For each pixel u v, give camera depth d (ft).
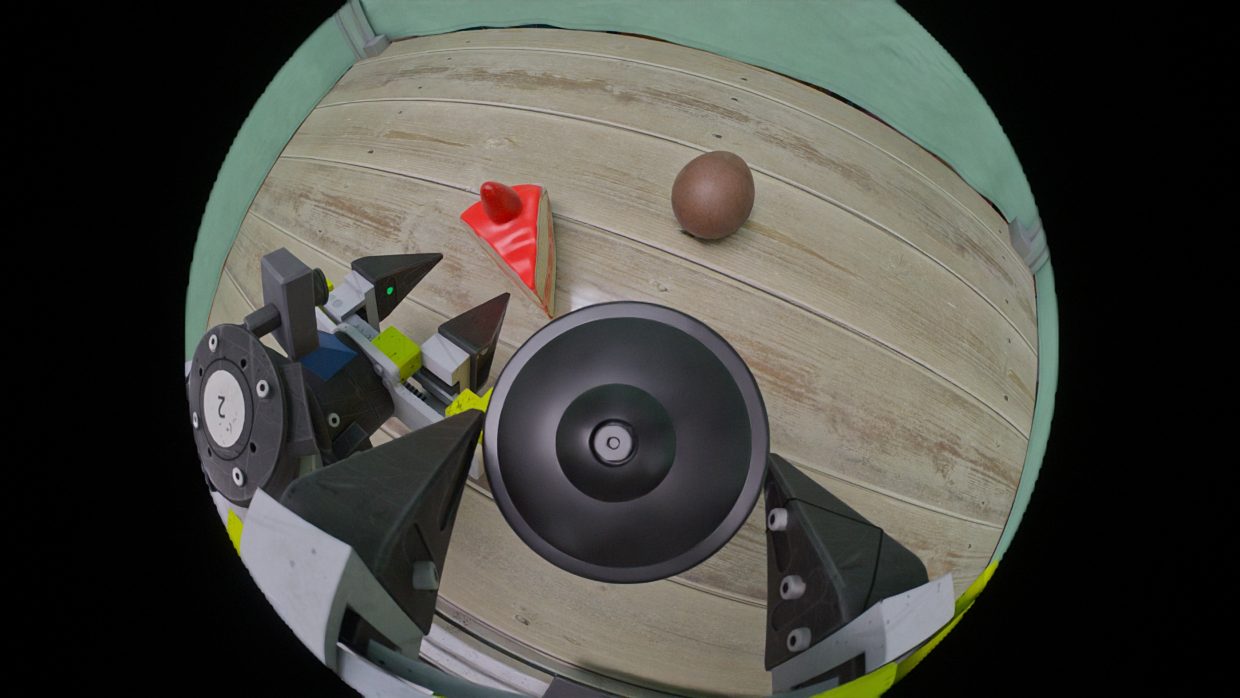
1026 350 0.828
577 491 0.269
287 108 1.198
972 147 0.838
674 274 0.980
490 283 1.009
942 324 0.894
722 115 1.104
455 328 0.624
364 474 0.207
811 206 1.005
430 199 1.100
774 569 0.261
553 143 1.113
